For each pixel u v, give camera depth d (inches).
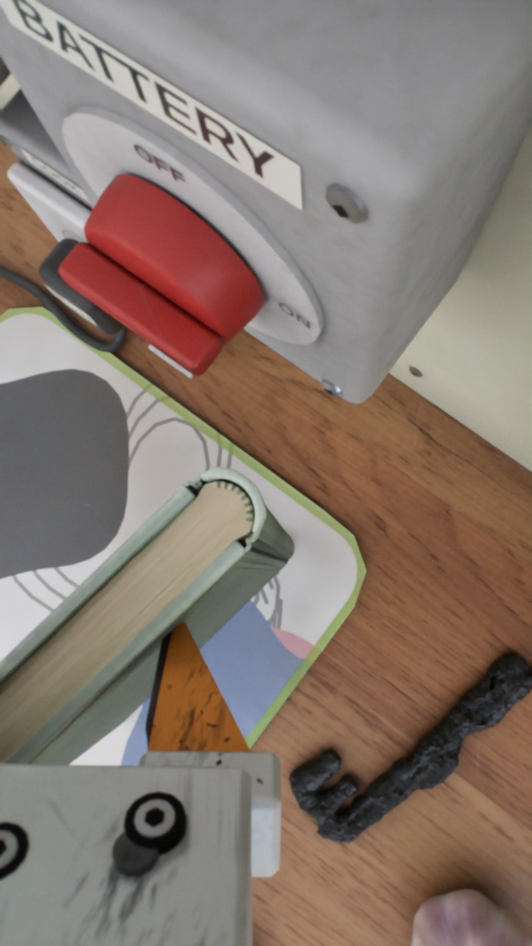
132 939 3.08
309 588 13.74
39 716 5.72
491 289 8.75
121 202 5.89
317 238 4.92
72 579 14.10
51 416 14.64
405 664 13.55
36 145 10.31
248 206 5.23
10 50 5.56
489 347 10.23
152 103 4.67
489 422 13.00
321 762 13.12
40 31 4.80
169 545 5.85
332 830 12.88
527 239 7.35
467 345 10.68
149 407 14.52
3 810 3.64
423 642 13.59
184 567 5.82
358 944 12.86
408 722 13.39
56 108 6.08
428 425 14.21
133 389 14.60
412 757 13.00
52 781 3.81
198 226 5.79
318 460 14.27
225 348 14.76
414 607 13.70
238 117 4.13
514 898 12.79
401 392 14.35
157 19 4.00
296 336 7.19
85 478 14.39
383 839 13.11
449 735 12.98
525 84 4.28
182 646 6.01
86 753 13.57
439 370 12.37
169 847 3.44
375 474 14.14
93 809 3.66
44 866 3.37
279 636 13.65
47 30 4.72
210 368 14.72
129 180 5.94
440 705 13.40
